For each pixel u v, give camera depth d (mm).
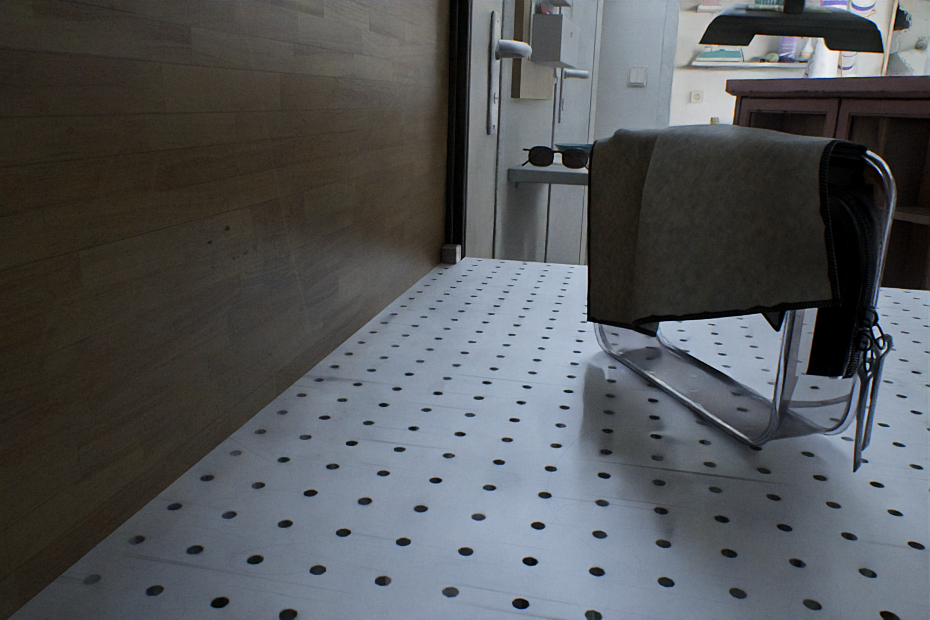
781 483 348
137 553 281
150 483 315
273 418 401
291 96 415
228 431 377
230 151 356
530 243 1762
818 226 326
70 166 255
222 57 342
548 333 563
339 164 492
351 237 526
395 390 450
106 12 265
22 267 238
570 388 456
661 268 395
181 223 322
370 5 524
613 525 309
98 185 269
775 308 348
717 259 374
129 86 281
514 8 1332
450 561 281
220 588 262
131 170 286
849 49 351
